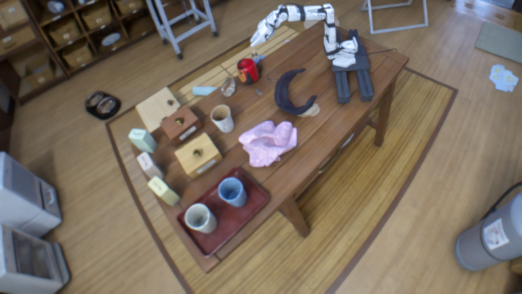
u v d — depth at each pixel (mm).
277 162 668
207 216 492
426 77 1926
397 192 1158
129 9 2064
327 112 841
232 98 876
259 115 817
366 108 856
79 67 1708
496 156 1280
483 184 1138
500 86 1780
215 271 747
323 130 776
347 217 1045
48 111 1292
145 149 622
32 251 475
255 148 662
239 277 743
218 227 475
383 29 2504
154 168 536
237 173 619
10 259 348
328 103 876
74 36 1647
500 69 1879
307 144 729
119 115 1436
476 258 688
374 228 991
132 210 904
